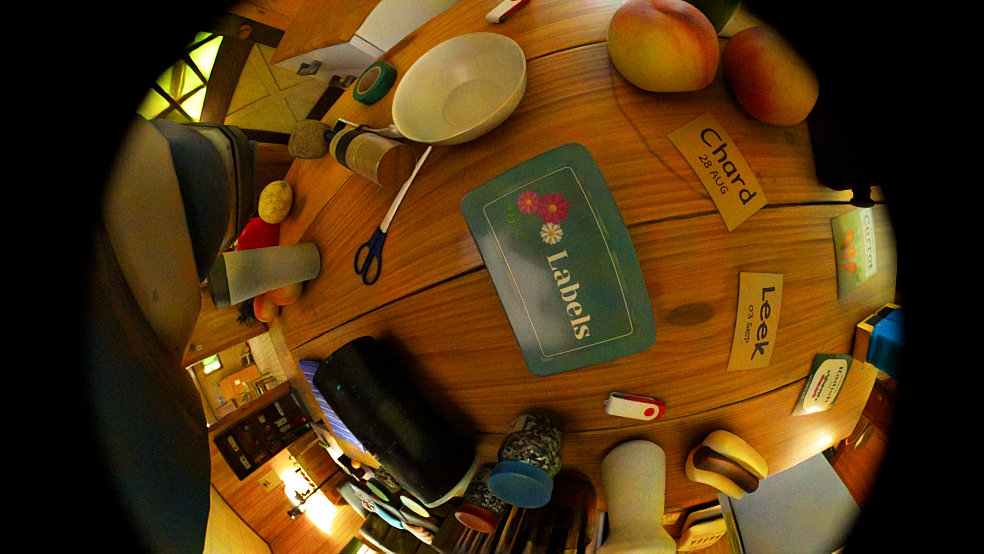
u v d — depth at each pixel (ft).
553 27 0.252
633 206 0.429
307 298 1.114
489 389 0.771
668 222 0.405
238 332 7.246
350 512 7.957
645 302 0.359
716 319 0.415
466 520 0.704
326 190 0.785
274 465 7.319
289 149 0.560
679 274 0.433
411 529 4.919
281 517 6.205
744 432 0.425
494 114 0.347
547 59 0.326
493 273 0.457
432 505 0.650
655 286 0.470
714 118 0.216
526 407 0.738
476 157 0.526
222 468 4.495
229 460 4.983
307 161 0.788
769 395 0.356
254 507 5.116
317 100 2.343
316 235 0.903
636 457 0.532
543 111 0.411
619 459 0.569
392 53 0.424
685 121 0.269
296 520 6.853
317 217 0.864
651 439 0.594
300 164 0.819
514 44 0.244
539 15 0.234
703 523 2.363
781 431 0.331
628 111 0.328
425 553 4.996
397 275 0.764
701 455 0.404
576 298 0.409
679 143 0.304
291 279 0.822
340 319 1.005
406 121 0.450
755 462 0.320
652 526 0.324
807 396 0.248
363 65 0.675
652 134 0.331
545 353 0.470
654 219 0.420
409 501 0.859
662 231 0.419
